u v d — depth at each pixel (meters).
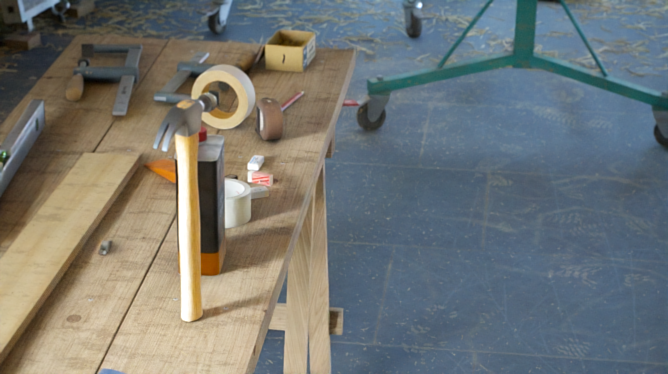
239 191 2.812
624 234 4.733
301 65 3.480
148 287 2.560
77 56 3.543
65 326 2.438
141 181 2.936
